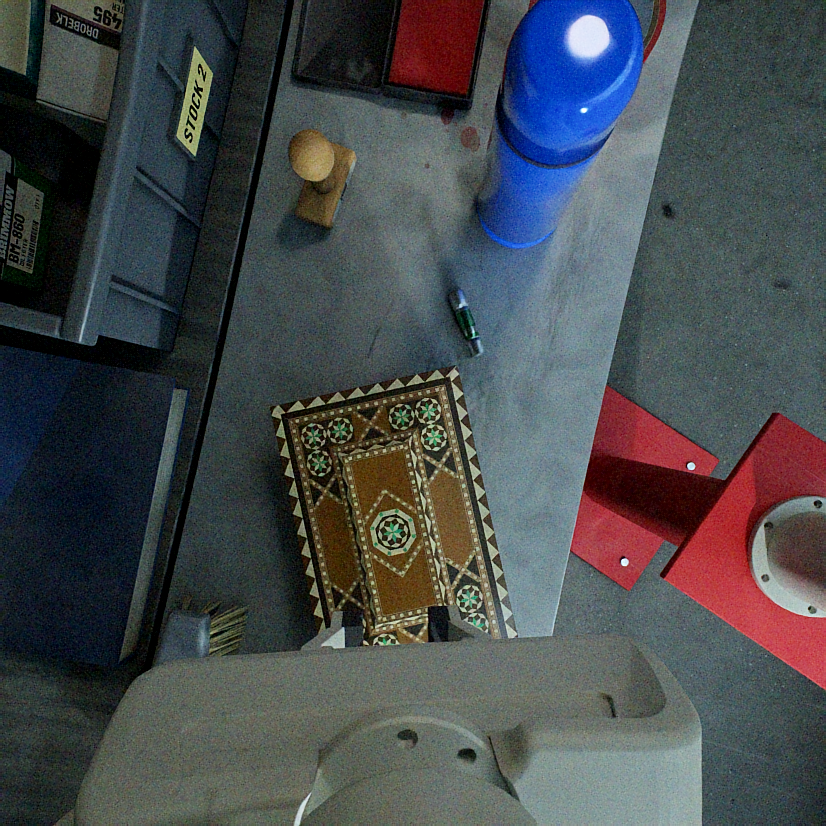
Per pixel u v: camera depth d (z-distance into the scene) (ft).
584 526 4.475
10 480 1.458
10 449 1.458
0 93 1.480
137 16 1.121
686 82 4.503
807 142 4.478
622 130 1.519
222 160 1.547
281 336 1.542
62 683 1.555
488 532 1.317
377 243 1.536
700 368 4.494
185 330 1.549
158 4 1.151
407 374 1.533
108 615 1.451
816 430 4.470
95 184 1.122
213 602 1.531
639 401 4.506
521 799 0.558
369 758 0.568
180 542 1.548
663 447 4.460
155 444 1.449
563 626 4.518
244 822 0.537
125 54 1.121
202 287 1.548
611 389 4.471
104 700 1.552
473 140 1.528
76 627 1.453
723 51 4.496
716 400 4.490
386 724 0.565
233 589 1.544
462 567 1.301
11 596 1.457
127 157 1.141
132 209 1.236
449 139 1.531
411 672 0.711
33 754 1.556
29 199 1.455
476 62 1.513
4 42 1.328
